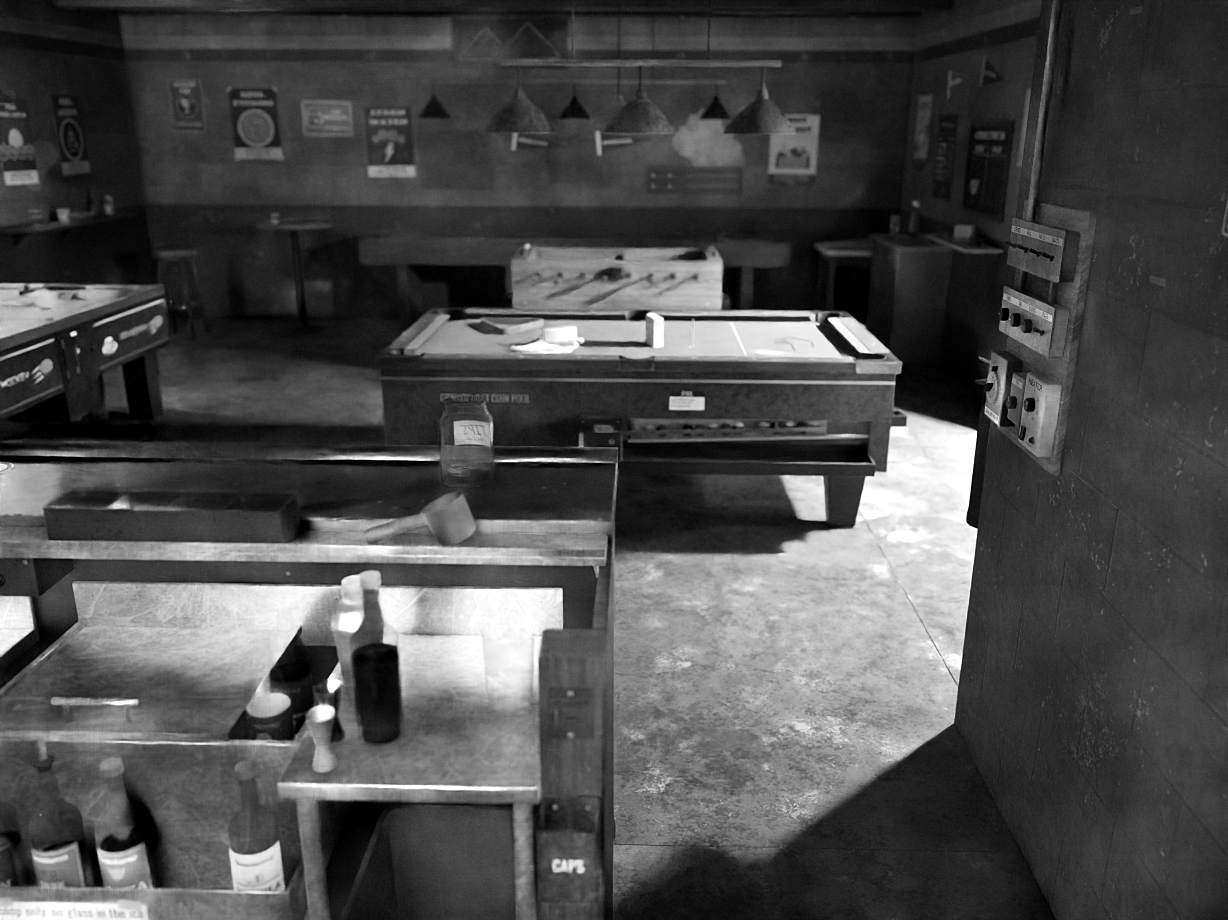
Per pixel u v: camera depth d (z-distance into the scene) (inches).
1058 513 94.99
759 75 353.28
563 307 272.24
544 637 60.80
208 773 66.47
